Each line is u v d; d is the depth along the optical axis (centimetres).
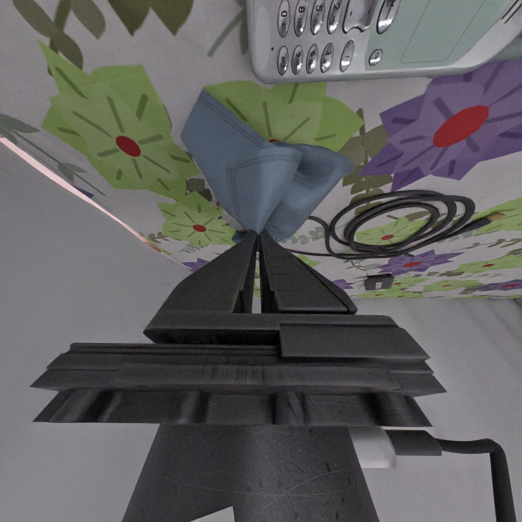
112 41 9.7
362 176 16.9
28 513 15.4
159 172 17.4
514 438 36.0
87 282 21.2
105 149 15.5
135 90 11.6
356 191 18.6
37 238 17.1
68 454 18.3
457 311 53.8
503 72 10.2
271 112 12.4
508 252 28.7
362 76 9.4
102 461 21.5
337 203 20.3
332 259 33.8
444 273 37.8
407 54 8.6
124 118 13.2
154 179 18.2
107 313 23.7
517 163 15.1
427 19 7.6
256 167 8.6
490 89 10.9
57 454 17.6
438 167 15.7
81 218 20.9
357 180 17.3
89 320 21.5
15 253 15.7
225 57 10.1
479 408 39.4
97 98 12.1
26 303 15.9
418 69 9.0
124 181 18.6
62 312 18.7
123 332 25.4
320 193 15.1
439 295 53.8
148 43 9.7
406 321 54.6
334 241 27.8
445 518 31.2
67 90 11.8
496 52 8.4
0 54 10.4
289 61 8.9
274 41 8.4
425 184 17.4
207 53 10.0
